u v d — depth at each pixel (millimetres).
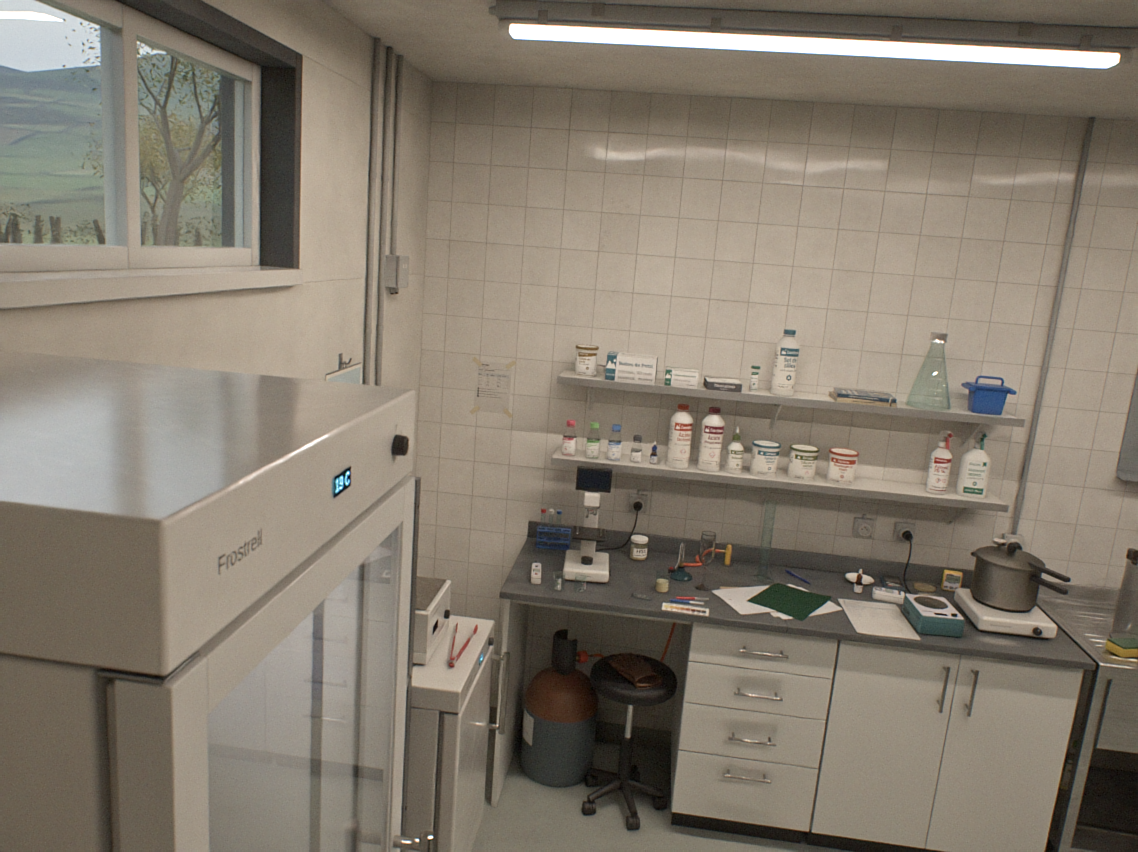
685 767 3136
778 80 2859
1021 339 3253
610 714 3769
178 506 637
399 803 1317
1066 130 3097
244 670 743
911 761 3019
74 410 918
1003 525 3394
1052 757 2951
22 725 652
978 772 2995
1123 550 3353
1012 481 3357
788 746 3069
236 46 1963
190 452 787
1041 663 2853
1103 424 3273
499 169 3384
